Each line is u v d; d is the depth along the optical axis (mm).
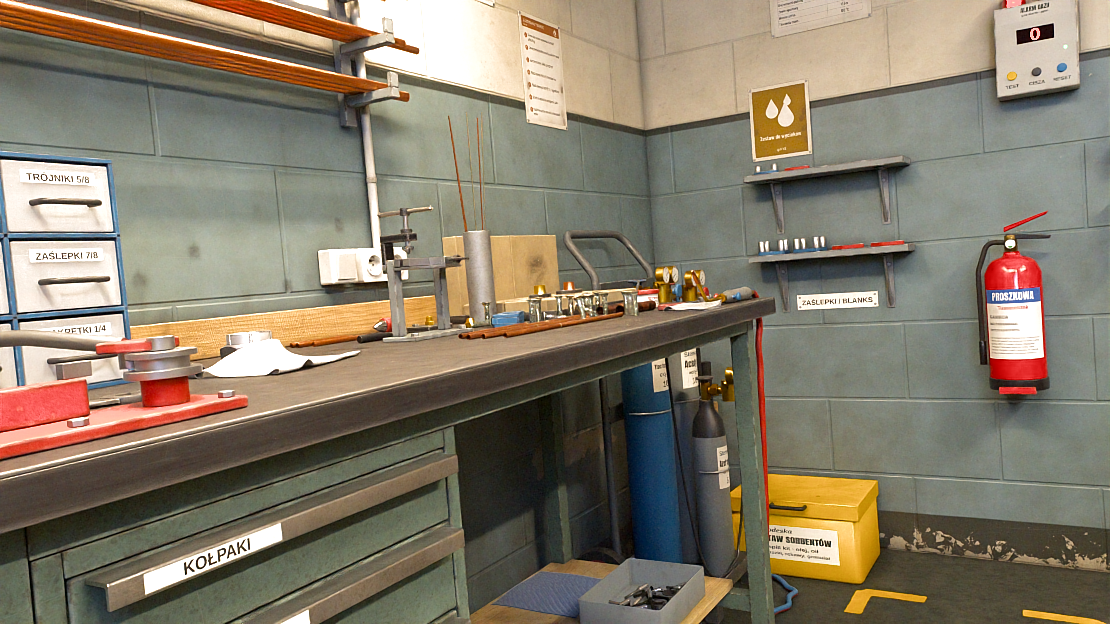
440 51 2139
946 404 2708
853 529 2549
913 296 2731
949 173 2650
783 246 2832
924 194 2691
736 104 2975
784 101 2887
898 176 2725
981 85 2588
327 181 1793
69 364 750
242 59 1498
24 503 587
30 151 1291
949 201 2656
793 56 2863
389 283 1545
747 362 2029
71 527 658
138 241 1428
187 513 743
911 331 2742
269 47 1680
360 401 859
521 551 2345
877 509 2842
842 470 2890
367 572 894
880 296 2782
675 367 2577
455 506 1057
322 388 908
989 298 2495
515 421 2348
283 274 1682
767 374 2996
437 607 1020
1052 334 2545
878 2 2716
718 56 2995
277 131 1686
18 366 1039
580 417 2656
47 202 1049
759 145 2943
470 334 1446
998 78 2494
